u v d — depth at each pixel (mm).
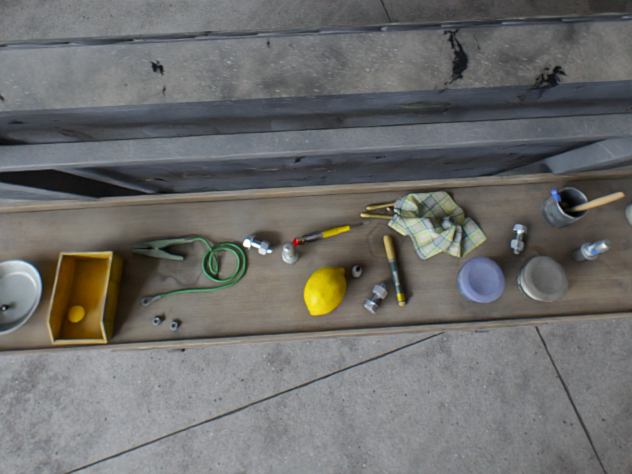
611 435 1677
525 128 673
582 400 1722
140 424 1691
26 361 1777
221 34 600
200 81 615
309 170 1283
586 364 1772
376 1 2500
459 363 1774
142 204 1165
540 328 1825
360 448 1660
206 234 1136
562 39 629
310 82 618
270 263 1107
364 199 1173
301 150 661
